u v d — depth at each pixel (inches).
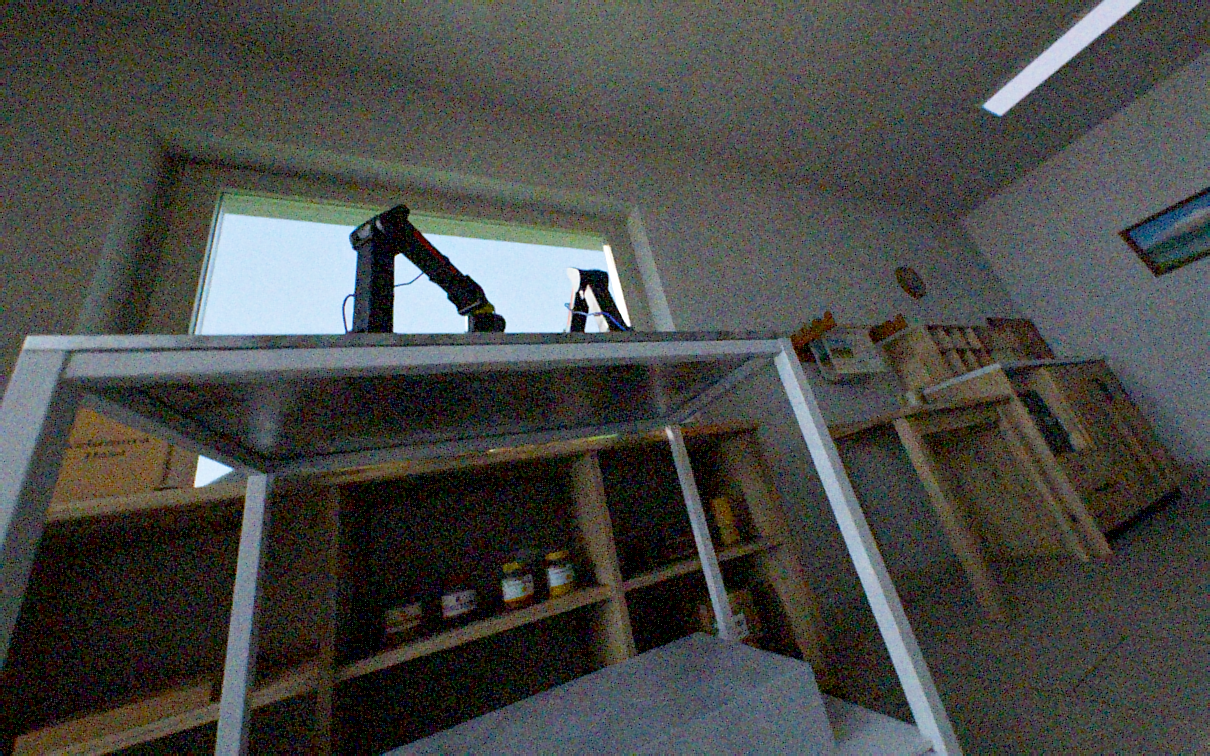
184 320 47.46
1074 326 128.28
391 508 42.96
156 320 46.38
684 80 81.90
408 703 36.98
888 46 84.31
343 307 26.55
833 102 94.22
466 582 33.75
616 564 35.62
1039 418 77.92
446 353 18.08
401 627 30.38
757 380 73.81
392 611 30.72
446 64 70.26
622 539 51.12
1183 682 31.10
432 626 35.37
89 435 28.36
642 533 52.46
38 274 40.28
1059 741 28.30
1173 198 109.58
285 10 59.28
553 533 48.22
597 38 71.53
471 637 29.73
